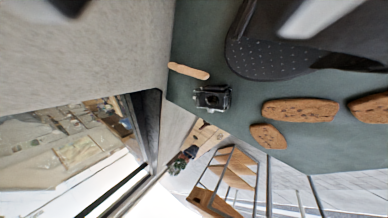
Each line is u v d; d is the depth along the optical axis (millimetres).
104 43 124
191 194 1130
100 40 120
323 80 113
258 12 66
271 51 89
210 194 930
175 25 166
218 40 145
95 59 128
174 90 260
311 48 76
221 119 229
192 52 176
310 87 122
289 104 133
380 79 94
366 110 101
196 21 147
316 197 754
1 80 90
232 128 226
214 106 167
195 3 136
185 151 1197
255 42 92
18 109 109
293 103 130
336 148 143
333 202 1168
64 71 115
